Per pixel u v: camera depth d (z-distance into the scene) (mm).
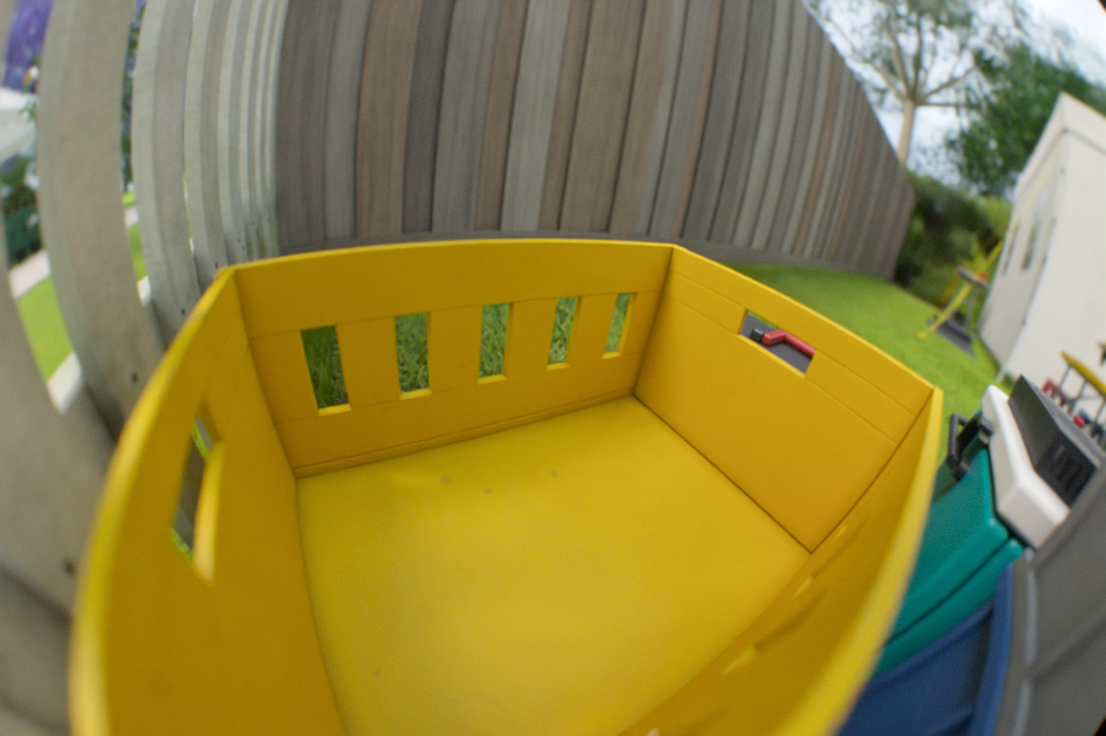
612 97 1005
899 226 3874
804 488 319
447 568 280
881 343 1257
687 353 441
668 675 213
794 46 1189
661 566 304
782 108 1379
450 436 403
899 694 87
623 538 330
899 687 93
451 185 924
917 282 4324
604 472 404
